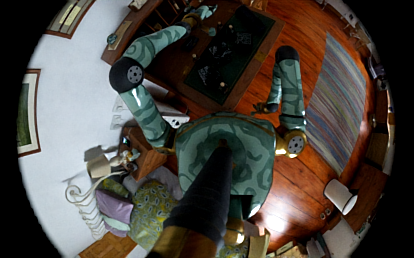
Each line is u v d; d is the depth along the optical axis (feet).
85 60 0.961
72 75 0.859
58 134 0.945
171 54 1.799
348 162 2.584
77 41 0.566
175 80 1.829
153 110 0.749
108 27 0.921
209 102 1.728
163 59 1.850
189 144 0.809
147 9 0.864
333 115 2.845
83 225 1.863
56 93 0.661
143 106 0.660
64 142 1.147
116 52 1.045
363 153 2.005
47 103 0.509
